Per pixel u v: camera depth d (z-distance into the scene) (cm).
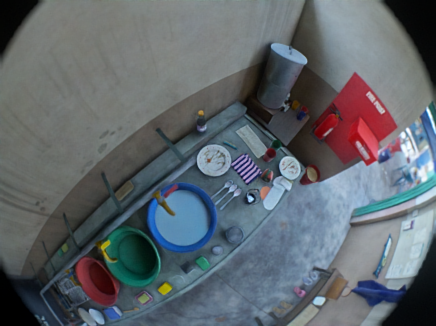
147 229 85.3
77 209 64.9
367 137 74.5
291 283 129.0
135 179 88.9
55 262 53.5
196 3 32.7
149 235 83.9
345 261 110.4
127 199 83.8
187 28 41.5
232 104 119.5
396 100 38.6
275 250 149.3
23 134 18.3
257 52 82.1
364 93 67.2
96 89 36.4
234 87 100.6
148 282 60.2
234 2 38.9
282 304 112.0
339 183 183.5
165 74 54.4
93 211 80.5
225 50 64.5
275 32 72.5
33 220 33.0
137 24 28.6
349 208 166.4
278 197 95.7
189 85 69.8
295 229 158.9
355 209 159.1
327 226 157.9
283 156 108.6
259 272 138.6
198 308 117.7
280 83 90.4
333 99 101.0
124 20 24.4
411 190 46.8
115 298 51.2
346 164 125.6
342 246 139.7
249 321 107.4
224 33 53.8
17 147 17.0
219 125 106.4
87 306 48.1
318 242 149.7
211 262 79.0
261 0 42.1
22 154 20.3
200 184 98.6
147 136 76.4
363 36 34.2
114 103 46.7
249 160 105.3
